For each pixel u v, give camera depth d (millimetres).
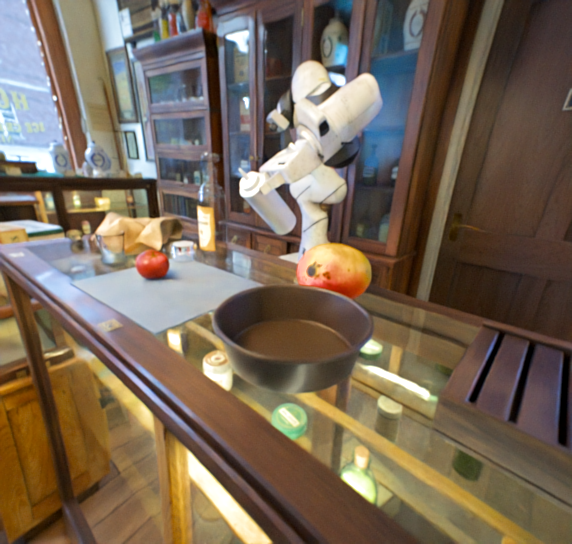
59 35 3346
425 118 1420
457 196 1686
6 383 1007
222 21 2023
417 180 1549
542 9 1380
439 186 1652
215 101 2237
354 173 1655
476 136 1578
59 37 3353
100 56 3518
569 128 1394
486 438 287
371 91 623
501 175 1562
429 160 1599
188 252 775
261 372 352
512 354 381
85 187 2980
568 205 1435
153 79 2667
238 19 1914
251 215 2249
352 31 1505
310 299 515
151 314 526
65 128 3571
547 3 1370
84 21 3374
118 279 665
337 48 1658
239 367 373
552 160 1444
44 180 2725
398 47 1630
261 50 1857
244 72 2089
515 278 1624
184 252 770
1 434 1031
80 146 3646
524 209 1538
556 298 1547
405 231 1611
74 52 3361
